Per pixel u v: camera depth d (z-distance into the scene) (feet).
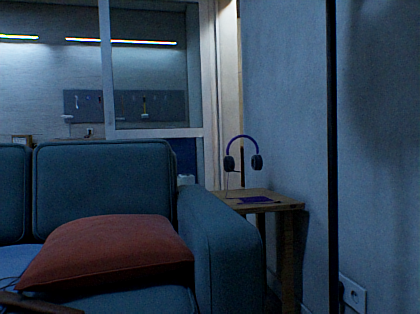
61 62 13.453
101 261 2.403
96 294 2.407
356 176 3.015
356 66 2.947
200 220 2.680
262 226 4.993
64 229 2.900
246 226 2.370
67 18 13.429
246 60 6.127
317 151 3.694
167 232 2.809
